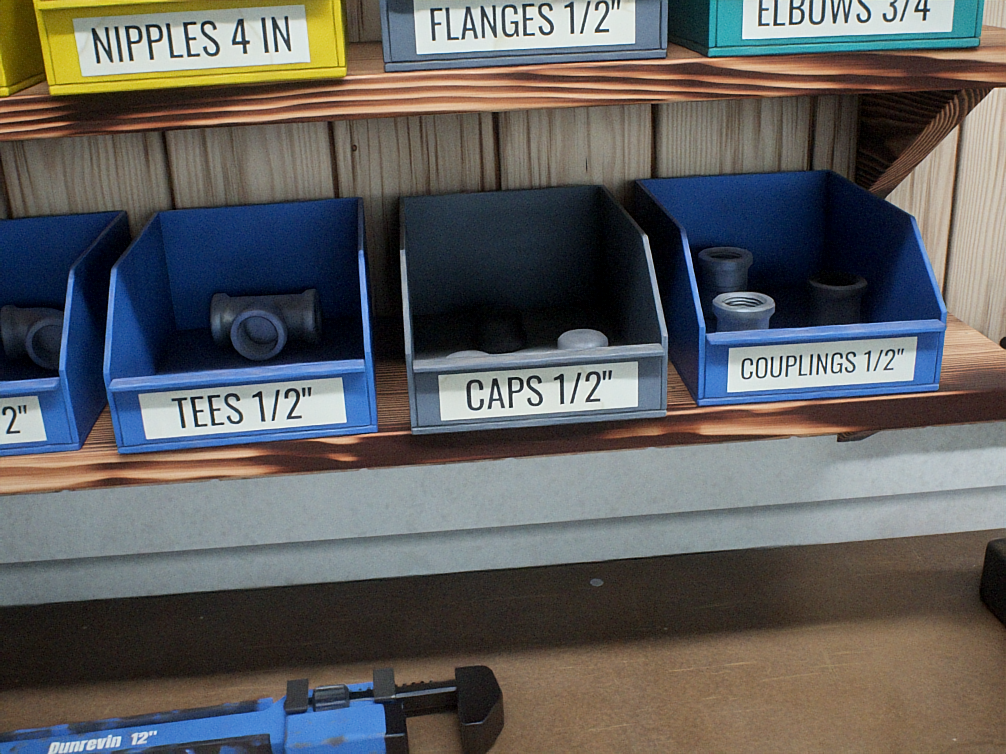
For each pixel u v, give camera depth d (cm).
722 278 61.4
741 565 75.2
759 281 67.0
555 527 75.6
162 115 44.7
